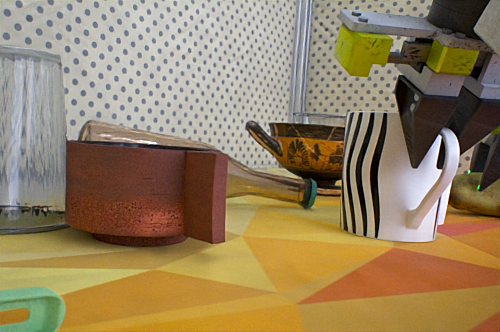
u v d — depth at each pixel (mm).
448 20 281
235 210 450
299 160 610
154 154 265
